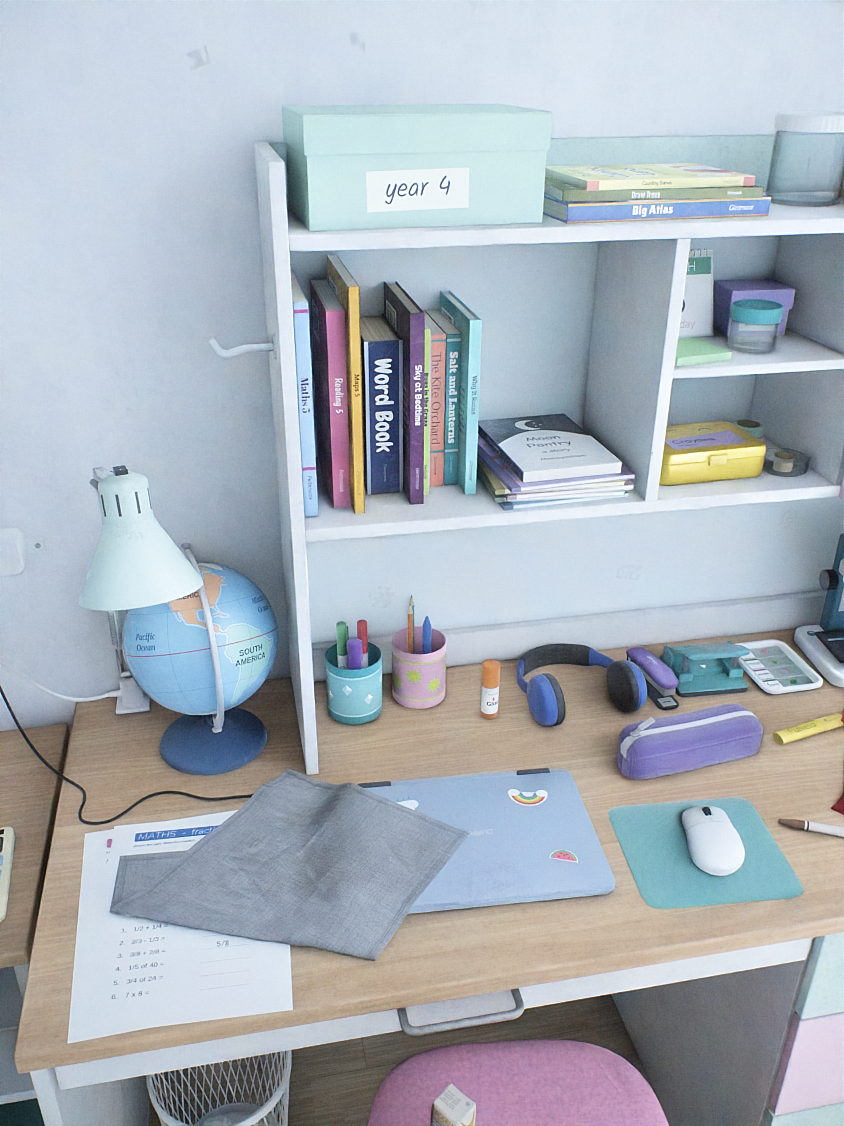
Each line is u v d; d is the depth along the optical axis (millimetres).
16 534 1325
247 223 1216
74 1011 984
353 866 1126
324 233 1002
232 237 1220
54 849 1185
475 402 1179
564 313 1323
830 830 1201
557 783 1259
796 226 1089
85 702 1452
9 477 1305
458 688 1484
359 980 1018
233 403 1318
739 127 1280
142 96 1130
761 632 1627
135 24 1096
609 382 1293
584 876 1117
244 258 1235
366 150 988
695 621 1589
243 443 1347
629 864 1162
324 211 1008
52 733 1451
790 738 1361
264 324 1278
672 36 1212
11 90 1102
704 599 1595
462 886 1104
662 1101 1661
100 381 1270
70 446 1302
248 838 1196
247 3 1108
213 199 1196
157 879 1137
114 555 947
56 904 1109
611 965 1050
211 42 1119
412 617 1394
